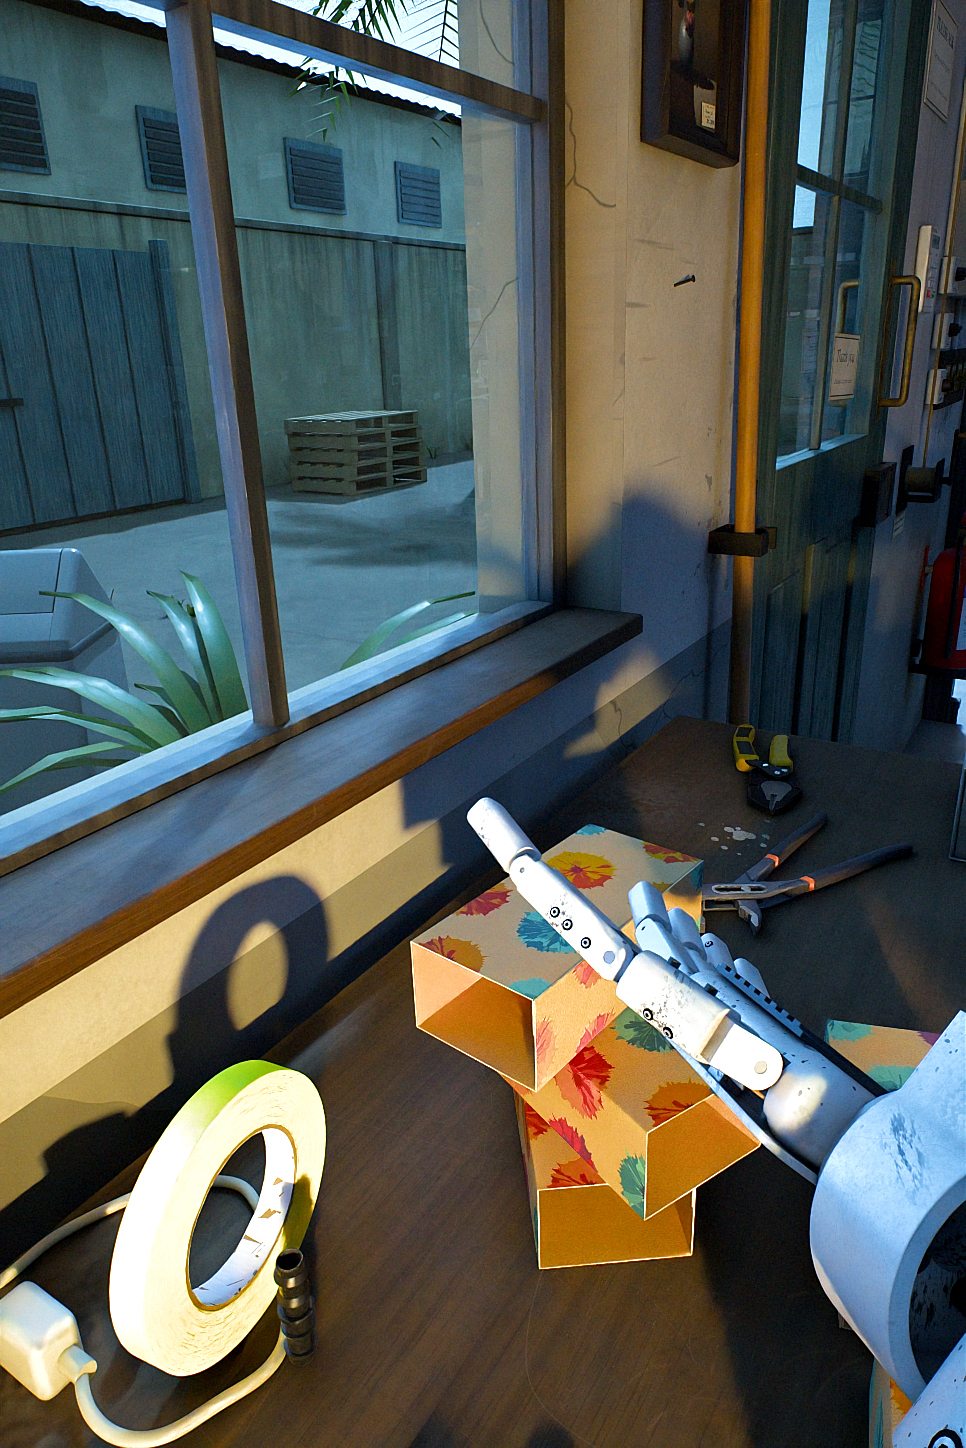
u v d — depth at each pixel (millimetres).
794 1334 455
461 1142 572
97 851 622
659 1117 443
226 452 722
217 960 669
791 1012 672
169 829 647
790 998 686
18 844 612
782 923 774
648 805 980
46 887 581
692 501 1273
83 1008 580
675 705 1344
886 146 1882
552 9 943
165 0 609
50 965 520
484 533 1209
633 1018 509
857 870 835
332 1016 685
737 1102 281
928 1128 229
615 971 291
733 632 1393
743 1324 460
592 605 1158
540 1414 424
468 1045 492
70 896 570
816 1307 467
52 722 2502
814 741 1120
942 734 3340
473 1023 508
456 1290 482
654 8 938
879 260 1949
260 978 709
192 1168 409
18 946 523
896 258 2013
